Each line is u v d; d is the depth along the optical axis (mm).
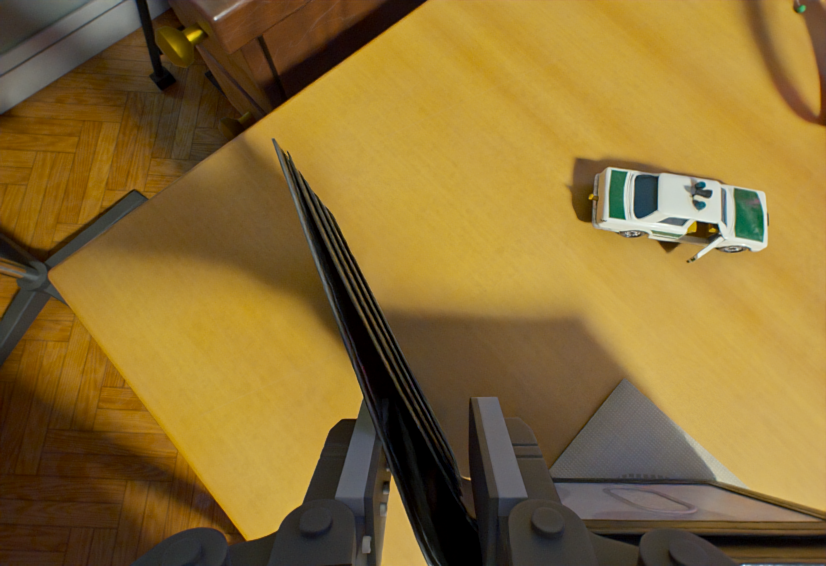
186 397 180
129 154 1009
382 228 201
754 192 194
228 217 200
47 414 868
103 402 876
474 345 189
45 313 916
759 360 191
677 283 199
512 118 217
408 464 106
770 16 237
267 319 189
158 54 981
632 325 193
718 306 197
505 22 231
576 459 177
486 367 187
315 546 65
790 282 201
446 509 124
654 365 189
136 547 816
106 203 978
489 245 200
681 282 199
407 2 304
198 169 205
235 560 69
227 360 184
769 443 183
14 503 828
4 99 1005
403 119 215
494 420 98
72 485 838
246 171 206
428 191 206
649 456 179
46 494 833
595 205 198
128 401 878
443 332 190
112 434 863
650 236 196
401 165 209
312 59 281
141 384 181
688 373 189
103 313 188
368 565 80
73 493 835
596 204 198
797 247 205
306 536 66
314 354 186
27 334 904
